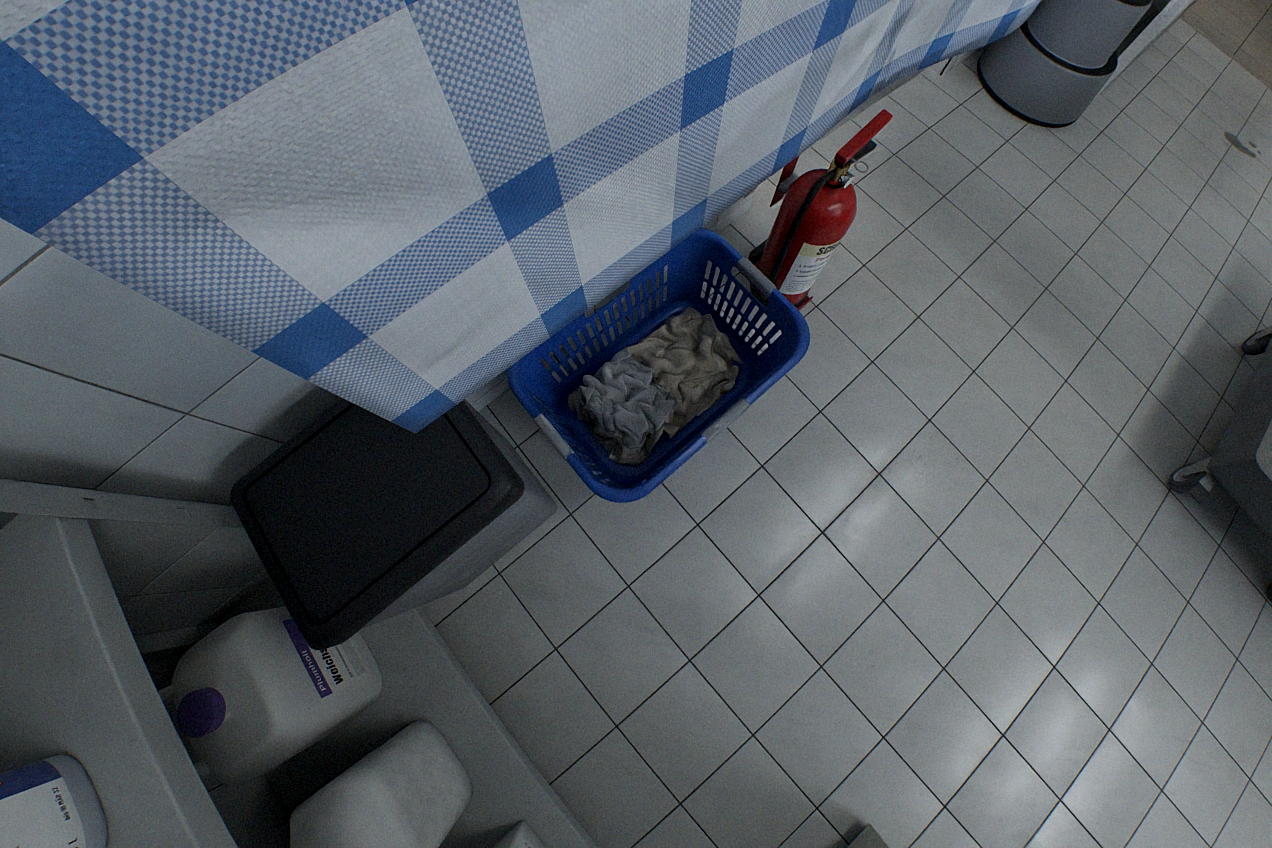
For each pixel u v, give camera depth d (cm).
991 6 17.2
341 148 5.9
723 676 95.1
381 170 6.6
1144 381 117.1
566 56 7.2
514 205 9.1
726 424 85.6
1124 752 89.5
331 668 72.4
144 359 43.6
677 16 8.0
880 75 17.1
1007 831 85.3
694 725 92.1
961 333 120.0
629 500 81.7
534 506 79.0
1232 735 89.8
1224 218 136.8
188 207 5.1
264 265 6.4
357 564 54.8
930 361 117.3
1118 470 109.4
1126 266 128.6
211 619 92.4
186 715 54.8
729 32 9.3
